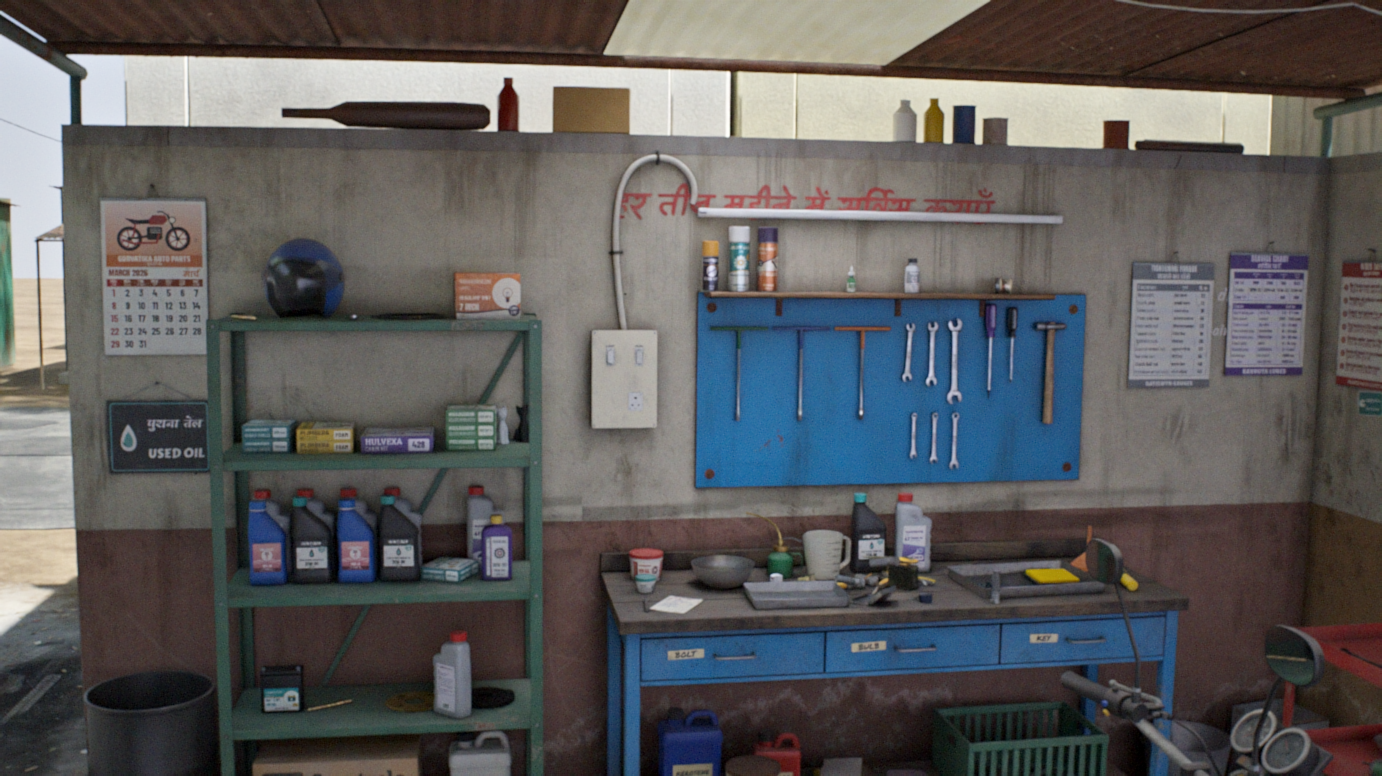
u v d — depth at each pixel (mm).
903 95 4352
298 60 4020
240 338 3807
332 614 3948
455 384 3939
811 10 3339
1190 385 4333
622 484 4056
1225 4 3266
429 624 4001
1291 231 4348
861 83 4324
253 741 3935
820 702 4240
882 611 3638
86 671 3843
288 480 3885
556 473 4018
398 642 3991
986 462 4230
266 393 3848
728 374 4057
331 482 3907
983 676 4328
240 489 3852
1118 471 4332
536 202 3922
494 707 3777
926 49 3824
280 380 3851
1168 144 4252
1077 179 4200
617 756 4072
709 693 4174
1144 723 2260
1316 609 4430
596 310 3986
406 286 3884
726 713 4191
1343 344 4272
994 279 4188
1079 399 4262
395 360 3901
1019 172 4165
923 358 4157
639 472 4061
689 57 3900
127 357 3771
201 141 3743
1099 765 3977
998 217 4138
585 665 4097
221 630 3516
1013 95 4415
